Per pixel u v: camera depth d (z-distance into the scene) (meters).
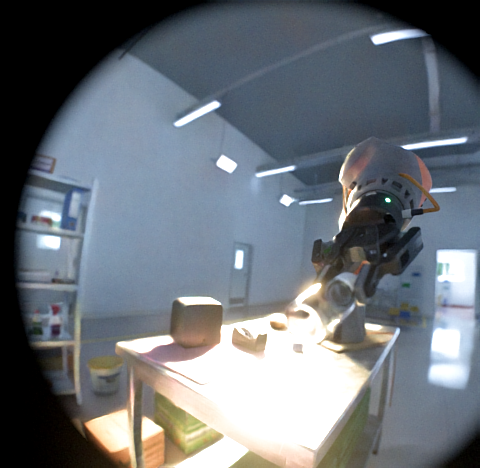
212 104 4.584
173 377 0.534
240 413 0.419
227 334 0.963
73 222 1.481
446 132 4.997
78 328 1.490
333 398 0.503
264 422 0.397
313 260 0.277
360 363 0.743
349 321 0.965
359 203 0.303
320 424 0.401
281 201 9.126
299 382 0.578
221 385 0.525
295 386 0.554
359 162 0.377
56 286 1.377
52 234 1.468
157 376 0.564
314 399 0.495
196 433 1.274
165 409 1.365
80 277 1.511
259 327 1.157
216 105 4.613
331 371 0.663
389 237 0.258
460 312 10.023
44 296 3.439
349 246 0.273
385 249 0.260
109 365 1.723
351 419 1.000
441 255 13.976
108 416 1.123
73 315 3.823
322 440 0.356
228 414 0.426
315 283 0.236
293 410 0.445
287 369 0.657
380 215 0.284
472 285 12.852
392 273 0.230
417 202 0.336
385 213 0.280
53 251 3.577
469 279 12.977
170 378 0.534
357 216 0.300
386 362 1.369
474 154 6.125
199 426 1.294
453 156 6.457
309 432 0.376
